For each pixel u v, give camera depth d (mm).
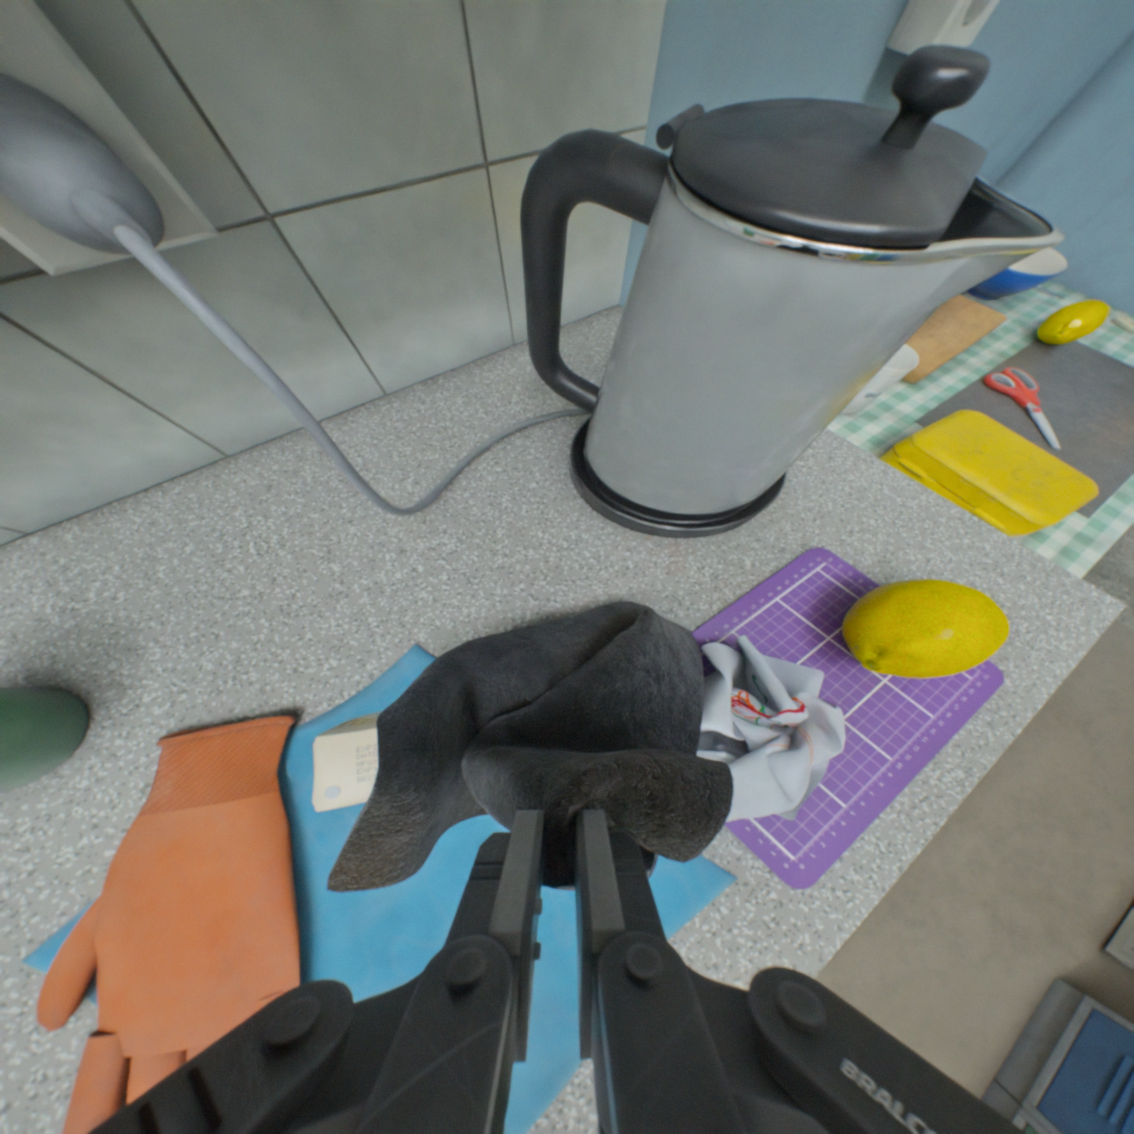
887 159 116
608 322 412
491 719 186
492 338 366
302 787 223
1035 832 995
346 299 267
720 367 160
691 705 205
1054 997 851
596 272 371
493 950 53
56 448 245
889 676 265
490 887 70
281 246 225
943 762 247
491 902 67
